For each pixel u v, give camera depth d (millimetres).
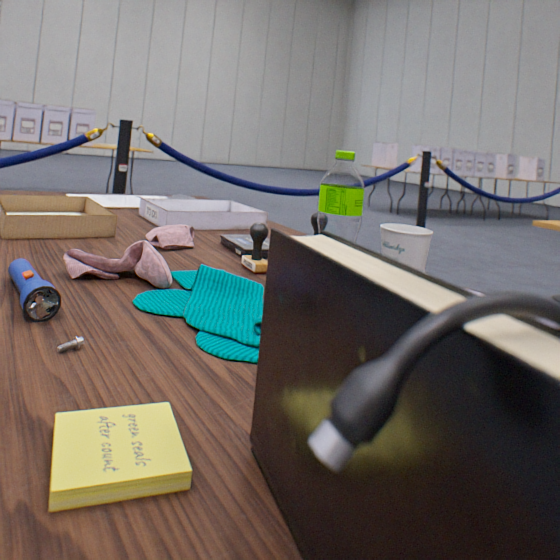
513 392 139
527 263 4940
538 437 130
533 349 161
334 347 236
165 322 539
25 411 351
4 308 536
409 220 7352
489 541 141
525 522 131
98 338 483
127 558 239
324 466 233
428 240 754
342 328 231
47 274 668
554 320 168
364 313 215
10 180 7585
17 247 793
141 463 291
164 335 504
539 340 169
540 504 128
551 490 125
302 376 265
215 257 851
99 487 271
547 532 125
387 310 200
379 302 206
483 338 153
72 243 854
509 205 11774
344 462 148
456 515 154
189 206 1271
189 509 274
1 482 281
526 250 5699
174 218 1055
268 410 304
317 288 260
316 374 250
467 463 152
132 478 278
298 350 273
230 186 9937
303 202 8368
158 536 253
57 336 478
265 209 7061
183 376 423
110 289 631
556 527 123
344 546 210
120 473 281
